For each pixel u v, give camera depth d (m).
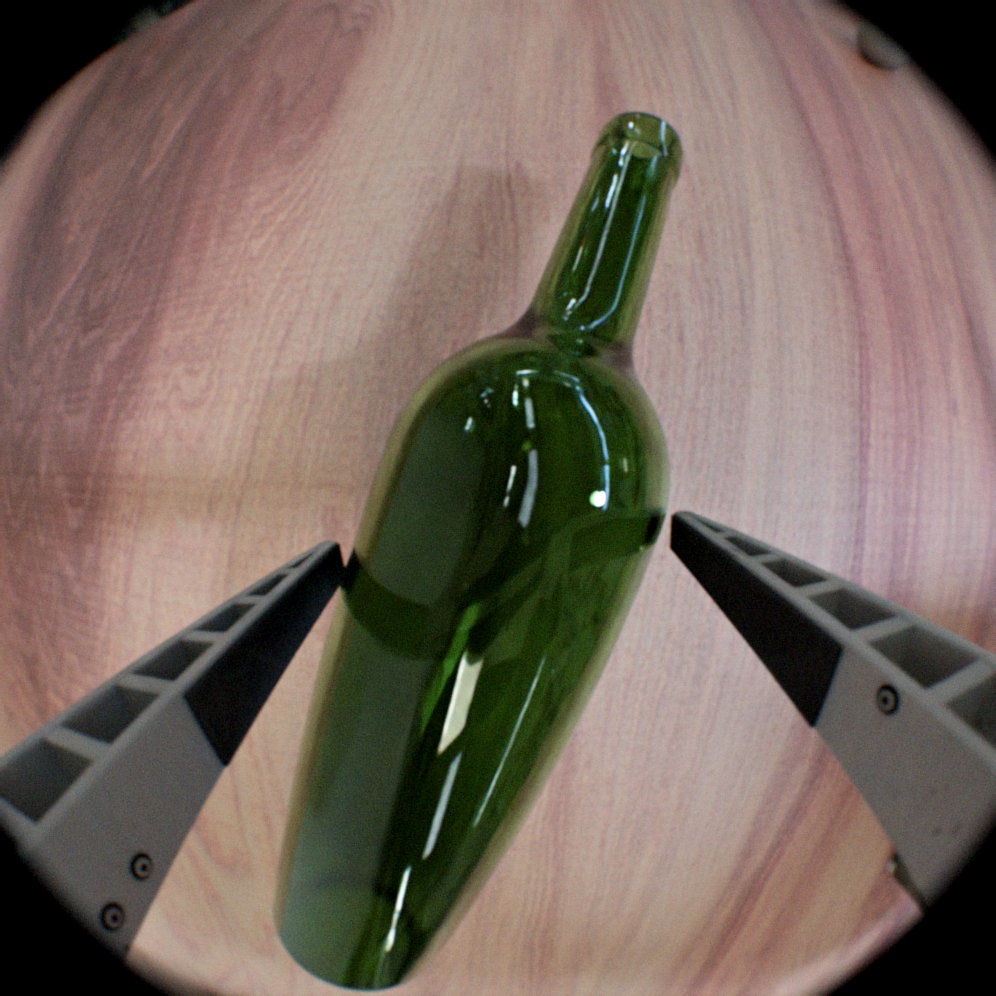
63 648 0.155
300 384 0.151
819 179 0.145
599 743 0.147
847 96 0.144
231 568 0.151
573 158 0.148
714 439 0.147
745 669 0.146
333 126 0.151
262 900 0.151
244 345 0.152
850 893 0.142
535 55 0.149
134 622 0.153
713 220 0.147
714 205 0.147
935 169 0.142
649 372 0.147
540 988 0.147
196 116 0.154
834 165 0.145
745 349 0.146
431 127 0.150
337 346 0.150
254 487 0.151
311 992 0.151
